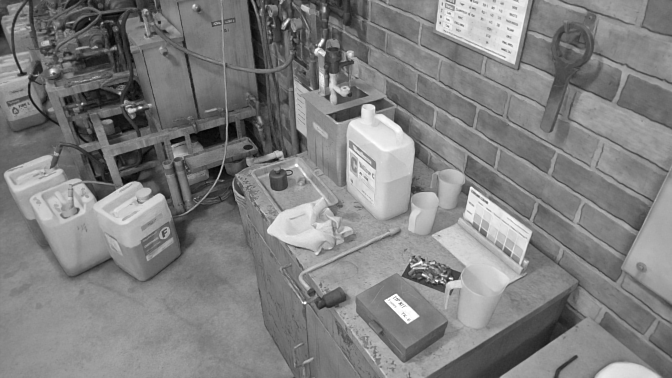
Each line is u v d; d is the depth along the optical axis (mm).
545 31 993
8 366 1901
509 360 1187
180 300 2185
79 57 2369
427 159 1516
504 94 1151
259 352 1962
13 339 2008
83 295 2209
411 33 1382
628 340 1053
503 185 1255
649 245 890
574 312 1173
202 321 2090
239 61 2344
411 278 1140
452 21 1214
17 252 2442
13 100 3342
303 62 2079
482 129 1257
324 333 1245
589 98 954
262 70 2081
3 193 2856
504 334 1039
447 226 1287
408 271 1158
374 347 990
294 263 1276
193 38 2165
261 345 1989
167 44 2118
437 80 1351
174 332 2043
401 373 941
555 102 972
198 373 1885
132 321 2090
